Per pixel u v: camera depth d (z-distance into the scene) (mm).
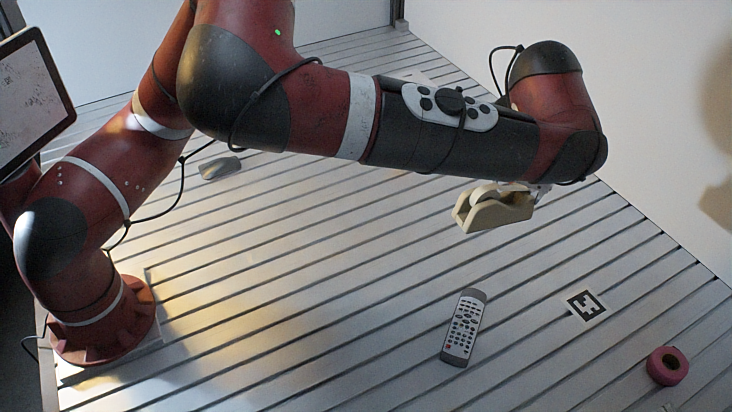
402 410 835
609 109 1155
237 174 1281
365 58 1699
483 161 516
